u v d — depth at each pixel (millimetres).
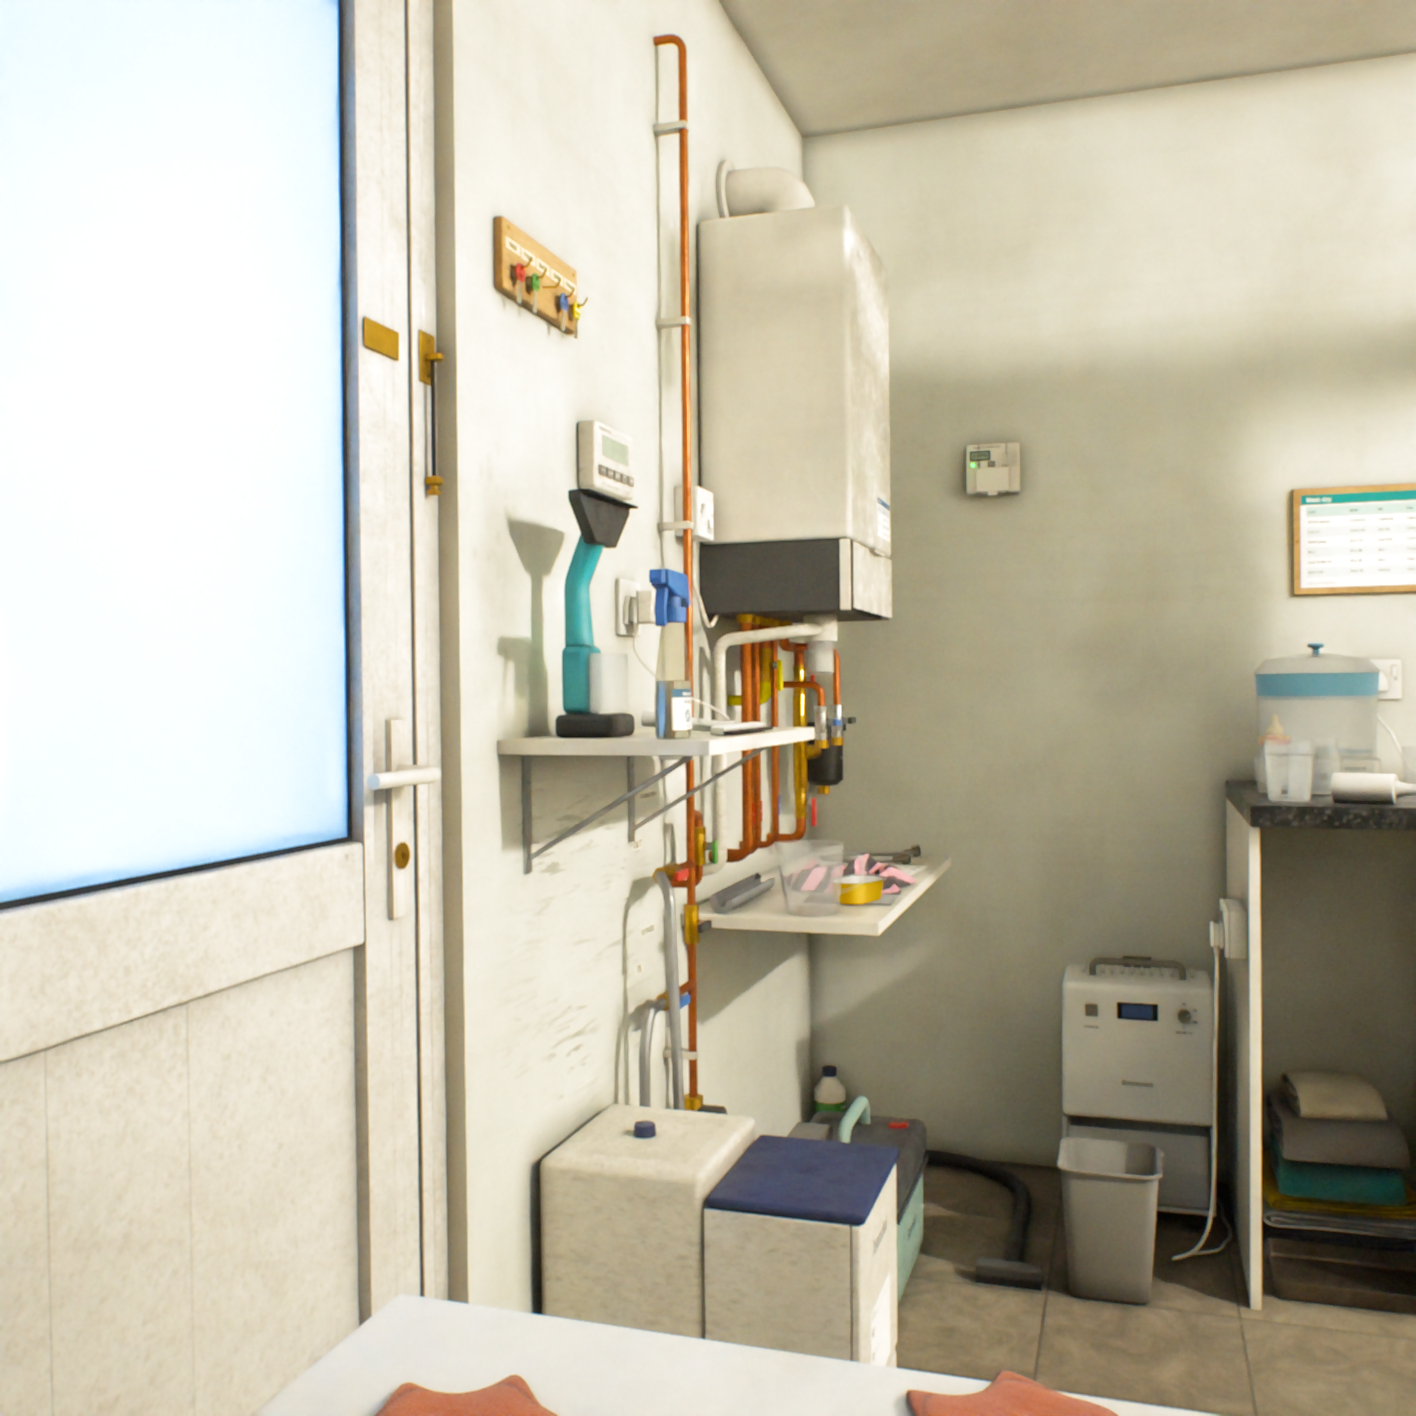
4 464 979
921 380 3087
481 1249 1583
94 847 1062
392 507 1461
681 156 2166
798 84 2885
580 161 1890
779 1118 2904
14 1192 980
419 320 1511
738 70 2655
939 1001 3093
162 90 1141
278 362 1296
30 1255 994
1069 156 2977
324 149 1371
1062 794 3000
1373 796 2269
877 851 3054
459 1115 1552
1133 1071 2659
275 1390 1275
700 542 2402
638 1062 2086
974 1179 2944
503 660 1650
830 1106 3073
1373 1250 2472
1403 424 2774
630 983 2056
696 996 2185
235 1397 1219
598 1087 1931
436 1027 1537
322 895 1331
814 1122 2605
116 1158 1079
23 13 997
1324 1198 2505
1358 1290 2303
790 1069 2998
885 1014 3133
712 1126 1824
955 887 3078
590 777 1911
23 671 995
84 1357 1044
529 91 1731
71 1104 1034
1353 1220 2544
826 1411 520
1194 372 2901
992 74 2845
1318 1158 2513
